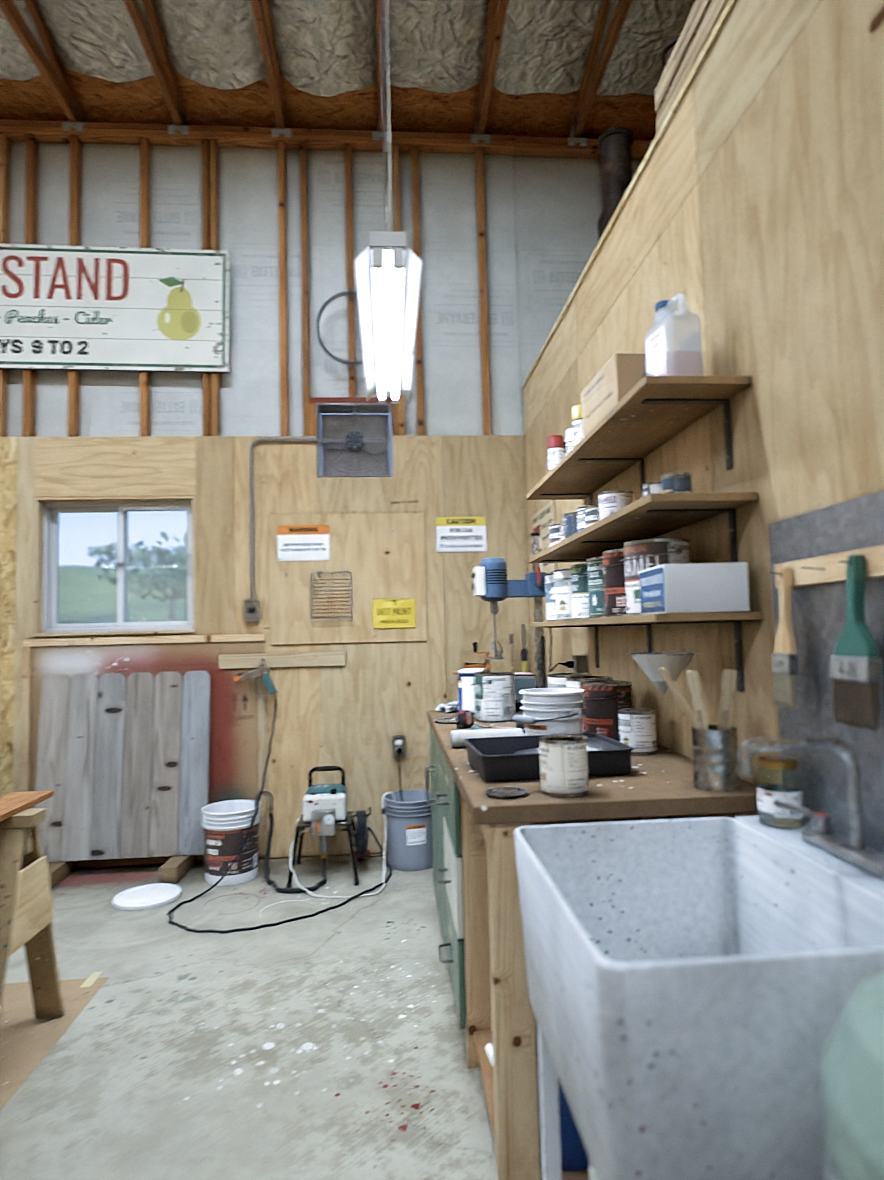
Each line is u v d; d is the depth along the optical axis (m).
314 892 3.515
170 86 4.056
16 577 4.036
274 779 4.076
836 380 1.327
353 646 4.157
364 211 4.415
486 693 2.879
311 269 4.367
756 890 1.366
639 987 0.842
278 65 4.108
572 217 4.531
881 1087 0.548
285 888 3.515
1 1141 1.815
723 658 1.798
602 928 1.435
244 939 2.989
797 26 1.428
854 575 1.208
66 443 4.103
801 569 1.403
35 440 4.090
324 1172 1.683
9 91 4.198
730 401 1.735
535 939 1.272
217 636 4.085
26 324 4.119
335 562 4.167
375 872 3.787
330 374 4.336
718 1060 0.849
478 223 4.390
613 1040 0.847
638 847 1.459
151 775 3.933
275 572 4.136
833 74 1.318
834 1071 0.610
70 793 3.878
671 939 1.442
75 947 2.952
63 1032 2.312
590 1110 0.948
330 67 4.049
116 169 4.312
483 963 2.090
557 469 2.458
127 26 3.849
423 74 4.144
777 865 1.297
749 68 1.616
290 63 4.059
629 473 2.464
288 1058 2.141
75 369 4.130
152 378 4.252
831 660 1.254
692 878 1.460
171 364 4.169
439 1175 1.665
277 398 4.302
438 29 3.933
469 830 2.110
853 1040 0.600
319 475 4.200
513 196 4.496
